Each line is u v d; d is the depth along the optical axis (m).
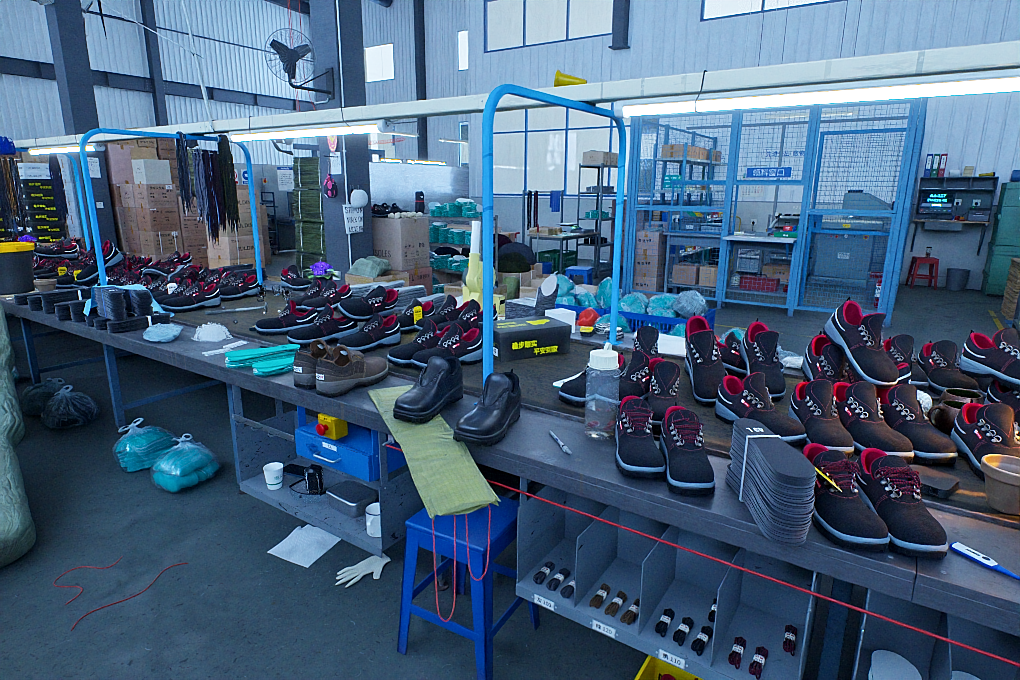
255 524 2.547
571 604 1.541
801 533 1.123
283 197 13.024
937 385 1.973
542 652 1.855
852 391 1.581
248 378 2.147
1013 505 1.234
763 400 1.624
